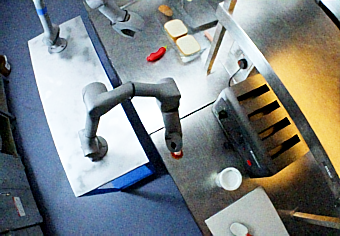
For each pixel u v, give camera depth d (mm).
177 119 750
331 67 595
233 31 665
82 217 1636
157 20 1156
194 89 1026
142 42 1105
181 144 815
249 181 897
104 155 902
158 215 1666
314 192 881
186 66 1064
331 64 599
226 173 791
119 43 1101
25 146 1802
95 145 787
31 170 1736
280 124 819
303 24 647
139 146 918
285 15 655
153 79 1037
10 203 1198
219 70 1063
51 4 2367
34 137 1832
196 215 850
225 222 831
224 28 742
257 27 628
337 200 490
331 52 616
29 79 2020
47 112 955
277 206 863
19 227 1156
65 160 889
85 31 1106
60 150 901
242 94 781
